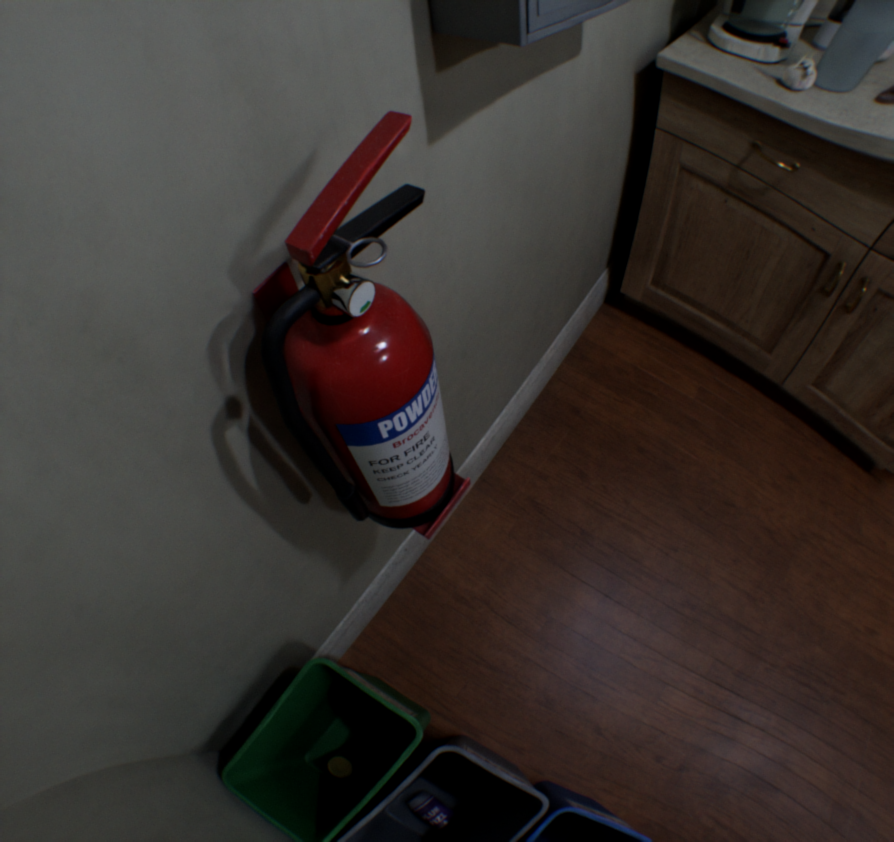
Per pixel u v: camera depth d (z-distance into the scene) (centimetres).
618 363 145.6
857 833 78.6
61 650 35.7
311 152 36.8
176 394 38.6
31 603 30.8
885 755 84.3
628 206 132.1
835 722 88.4
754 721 92.9
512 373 116.2
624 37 70.4
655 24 79.0
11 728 33.6
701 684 101.7
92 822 41.7
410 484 52.6
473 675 110.2
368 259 51.4
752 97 68.3
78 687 39.5
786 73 66.4
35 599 31.1
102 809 43.7
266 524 60.7
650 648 108.5
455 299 73.0
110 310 29.0
